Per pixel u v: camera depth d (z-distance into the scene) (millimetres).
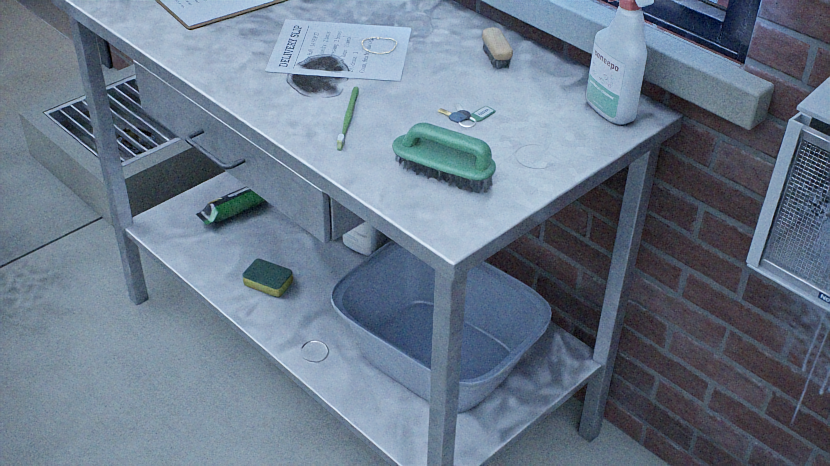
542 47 1908
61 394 2354
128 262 2486
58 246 2741
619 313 2033
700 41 1706
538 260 2251
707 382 2038
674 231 1919
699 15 1691
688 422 2128
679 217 1893
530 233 2227
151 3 2003
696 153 1796
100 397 2350
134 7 1990
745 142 1712
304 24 1952
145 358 2444
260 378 2404
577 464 2237
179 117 1883
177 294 2612
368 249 2345
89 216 2838
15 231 2783
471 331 2189
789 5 1543
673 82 1706
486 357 2133
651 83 1801
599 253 2097
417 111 1737
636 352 2149
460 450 1955
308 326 2195
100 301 2587
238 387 2382
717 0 1697
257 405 2342
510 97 1777
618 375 2229
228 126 1761
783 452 1971
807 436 1906
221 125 1777
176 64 1835
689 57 1678
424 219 1520
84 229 2796
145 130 3008
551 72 1842
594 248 2103
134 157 2801
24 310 2557
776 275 1475
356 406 2031
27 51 3494
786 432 1943
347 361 2121
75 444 2248
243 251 2373
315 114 1724
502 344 2160
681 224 1897
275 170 1709
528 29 1958
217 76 1807
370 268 2132
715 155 1773
